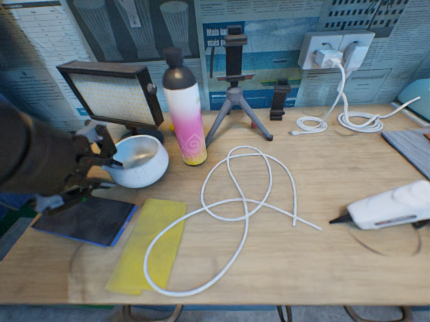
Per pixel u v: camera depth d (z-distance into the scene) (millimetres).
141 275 229
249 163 365
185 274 231
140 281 224
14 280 236
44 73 449
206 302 210
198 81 463
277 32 383
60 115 539
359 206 238
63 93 488
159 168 307
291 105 512
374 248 242
